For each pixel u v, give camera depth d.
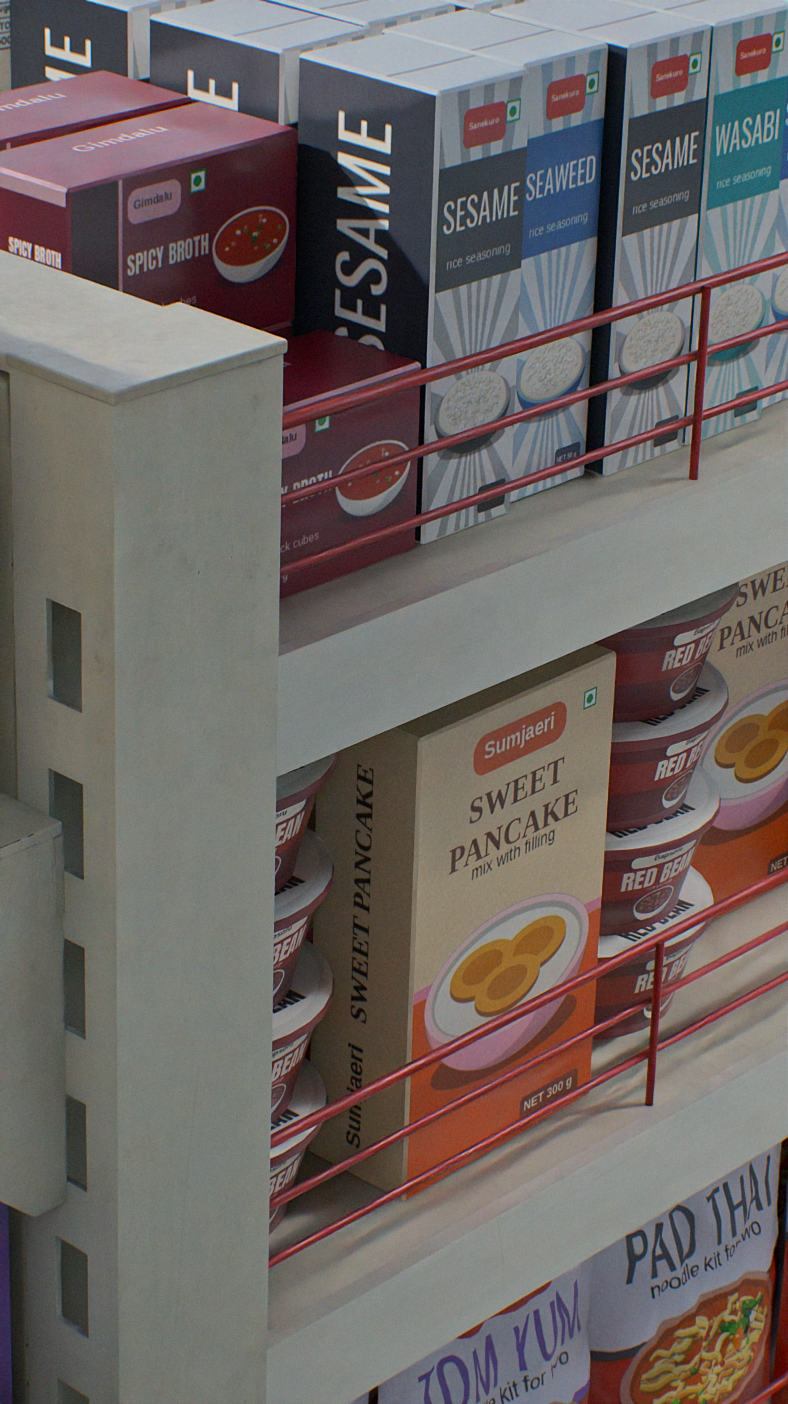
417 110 1.058
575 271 1.135
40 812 0.933
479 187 1.077
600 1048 1.316
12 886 0.923
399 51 1.093
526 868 1.208
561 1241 1.233
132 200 1.043
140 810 0.918
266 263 1.096
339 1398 1.160
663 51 1.123
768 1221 1.455
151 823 0.923
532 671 1.191
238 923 0.963
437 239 1.070
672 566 1.152
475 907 1.192
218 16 1.128
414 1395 1.301
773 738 1.400
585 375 1.156
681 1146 1.276
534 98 1.091
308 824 1.200
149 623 0.898
